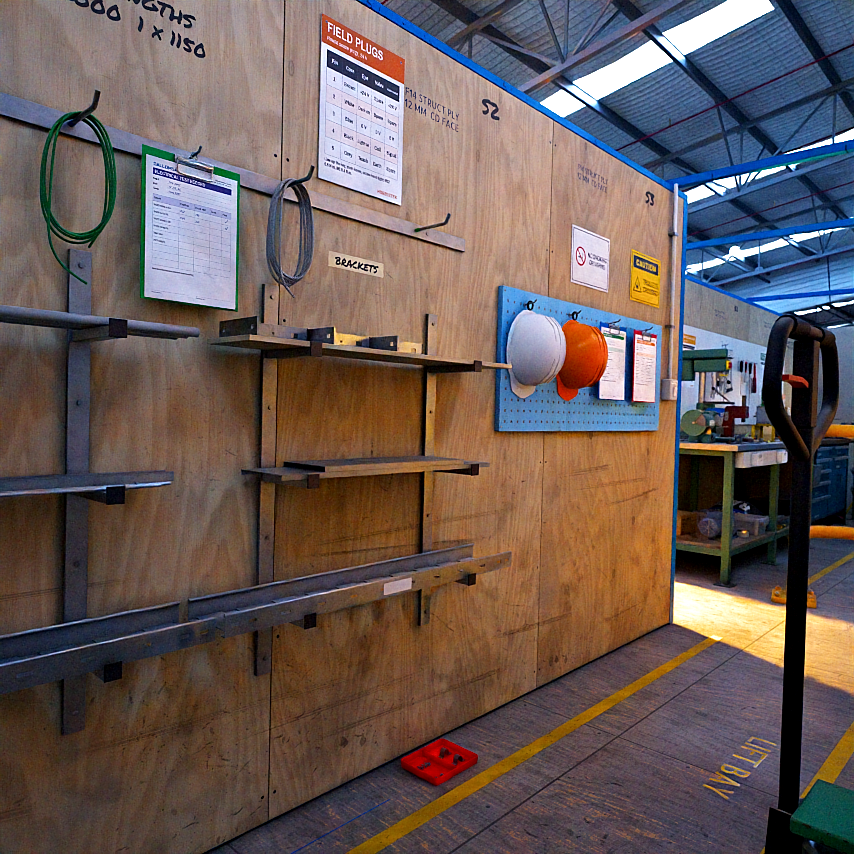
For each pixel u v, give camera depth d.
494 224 2.298
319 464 1.618
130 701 1.444
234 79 1.570
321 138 1.751
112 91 1.373
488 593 2.346
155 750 1.488
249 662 1.655
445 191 2.112
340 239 1.815
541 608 2.593
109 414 1.391
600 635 2.940
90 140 1.338
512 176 2.362
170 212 1.429
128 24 1.391
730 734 2.273
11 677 1.113
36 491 1.150
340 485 1.845
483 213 2.253
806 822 1.069
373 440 1.928
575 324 2.567
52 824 1.339
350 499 1.873
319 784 1.829
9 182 1.246
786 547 5.667
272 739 1.713
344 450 1.851
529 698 2.520
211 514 1.567
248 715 1.659
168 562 1.495
